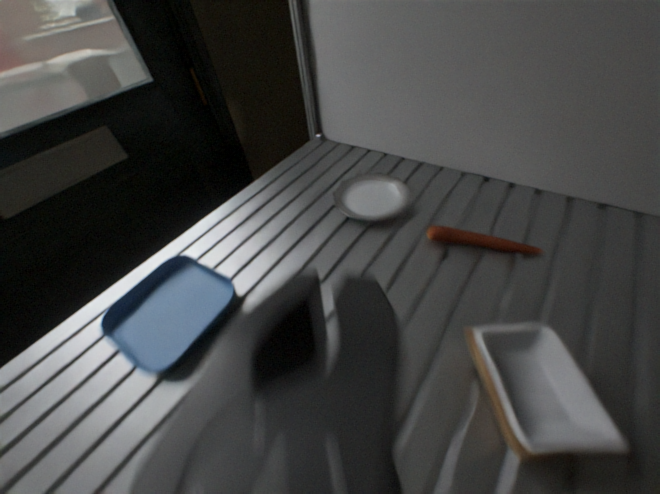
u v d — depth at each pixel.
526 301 0.379
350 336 0.096
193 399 0.082
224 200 1.053
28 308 0.693
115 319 0.439
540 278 0.400
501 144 0.520
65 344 0.425
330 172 0.663
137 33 0.655
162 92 0.745
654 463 0.256
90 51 0.615
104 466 0.309
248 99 0.969
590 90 0.403
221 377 0.087
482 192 0.545
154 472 0.067
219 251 0.524
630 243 0.422
